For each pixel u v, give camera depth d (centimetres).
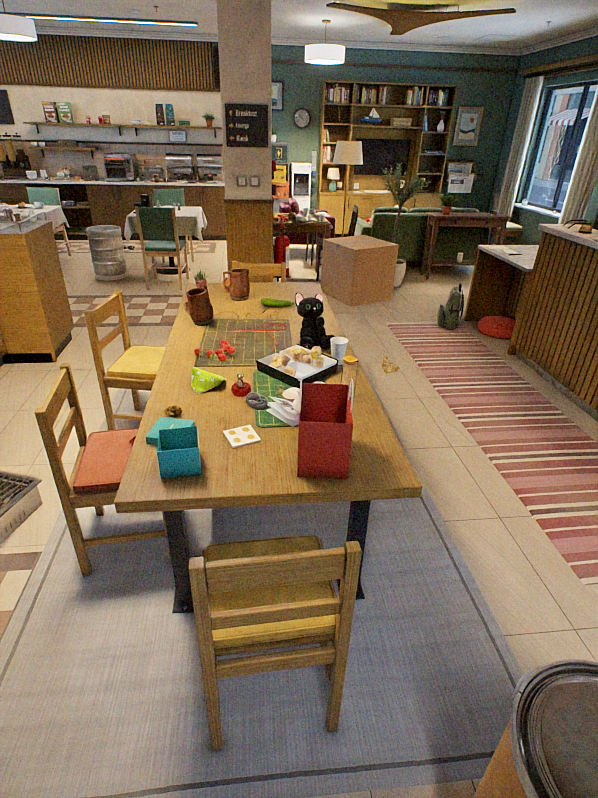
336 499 140.4
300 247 782.1
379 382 365.4
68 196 809.4
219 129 784.8
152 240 570.2
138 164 796.8
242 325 253.3
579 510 244.3
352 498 140.8
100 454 195.9
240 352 222.5
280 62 746.4
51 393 173.8
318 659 130.9
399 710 157.5
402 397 345.5
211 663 123.2
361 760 144.7
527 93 728.8
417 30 653.0
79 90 739.2
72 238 788.8
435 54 763.8
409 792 138.4
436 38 703.9
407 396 346.9
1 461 269.1
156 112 752.6
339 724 153.3
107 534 222.3
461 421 317.8
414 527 230.8
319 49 603.3
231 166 395.9
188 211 602.2
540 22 588.8
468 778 141.5
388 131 809.2
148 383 265.3
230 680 164.8
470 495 253.2
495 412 328.7
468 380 370.9
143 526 227.2
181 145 789.4
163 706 156.8
